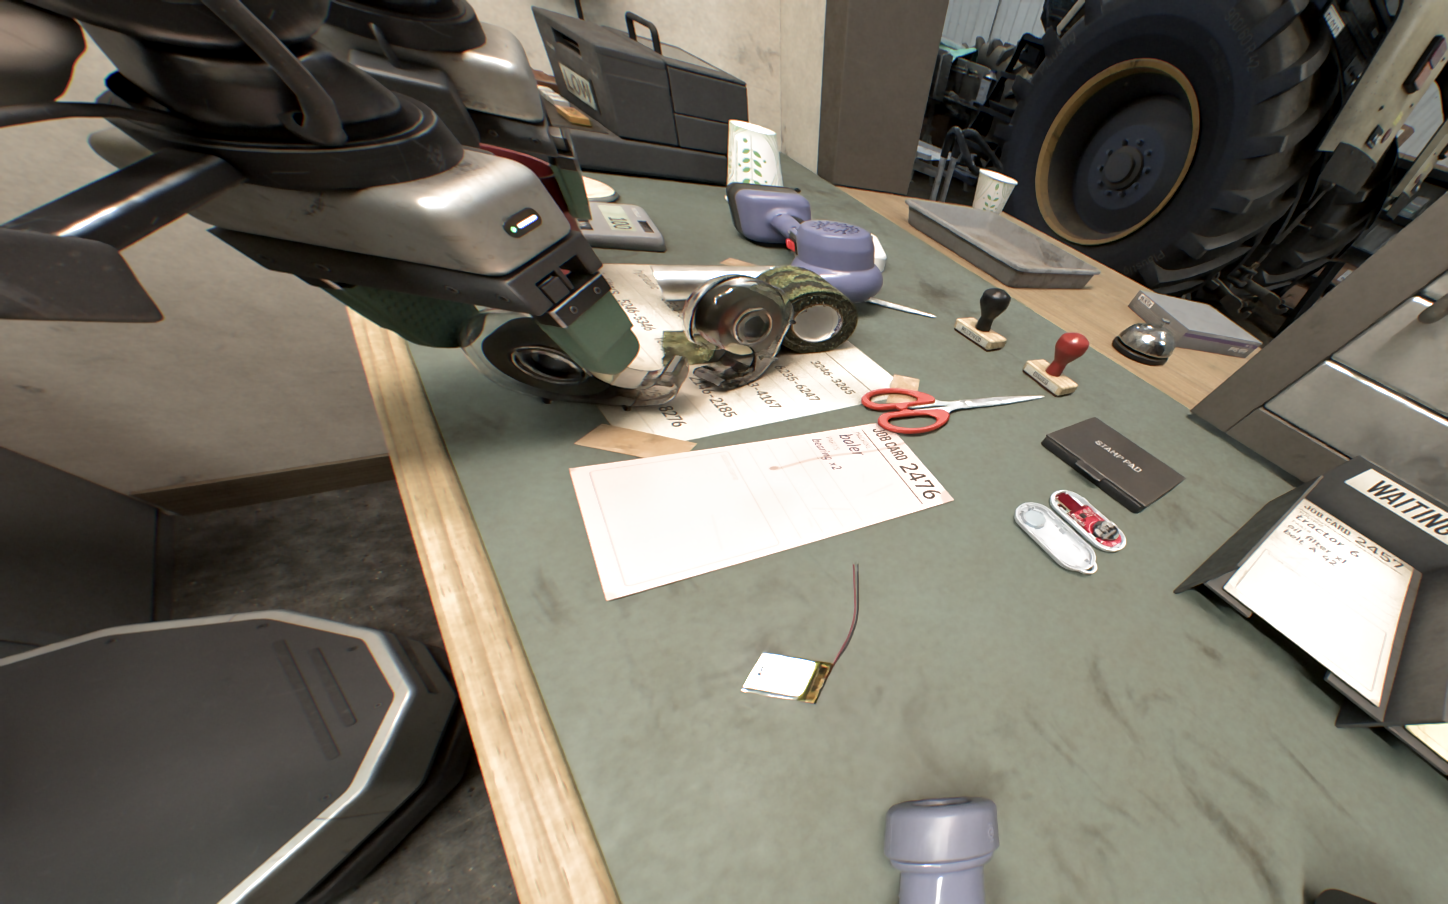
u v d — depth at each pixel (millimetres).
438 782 636
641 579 206
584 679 173
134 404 707
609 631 188
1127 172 2799
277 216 145
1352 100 2054
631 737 165
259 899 467
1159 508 367
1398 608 313
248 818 488
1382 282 349
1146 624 273
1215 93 2225
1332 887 195
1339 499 378
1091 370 536
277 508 915
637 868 142
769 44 763
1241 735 236
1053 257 816
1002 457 357
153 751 503
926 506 291
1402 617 308
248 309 689
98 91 493
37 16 93
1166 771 211
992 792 185
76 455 719
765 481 270
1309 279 5242
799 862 153
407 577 891
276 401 800
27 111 96
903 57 721
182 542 831
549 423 257
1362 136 2181
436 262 159
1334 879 197
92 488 747
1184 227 2549
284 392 796
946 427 365
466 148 177
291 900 503
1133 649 257
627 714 169
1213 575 271
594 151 530
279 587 823
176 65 105
